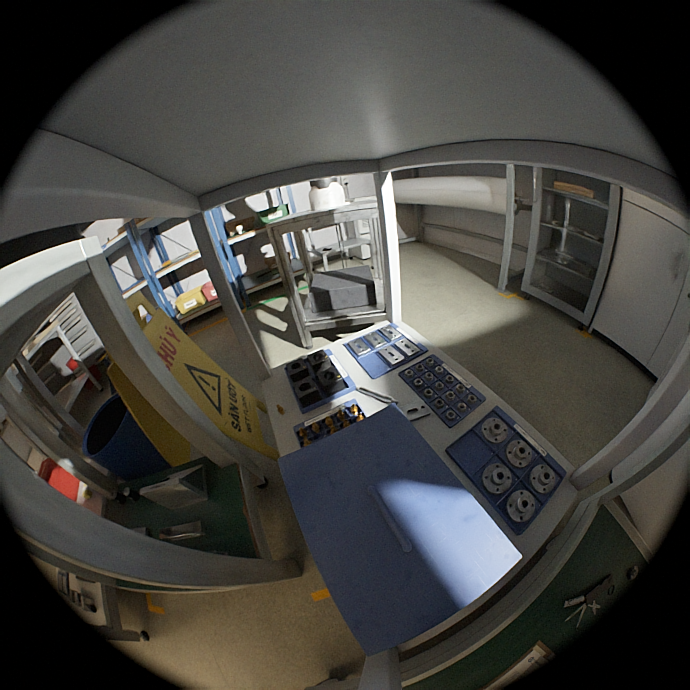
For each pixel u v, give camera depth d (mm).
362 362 602
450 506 212
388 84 81
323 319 983
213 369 604
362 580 160
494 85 54
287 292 874
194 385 460
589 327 773
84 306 160
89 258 144
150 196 114
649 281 290
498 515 242
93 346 1038
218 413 489
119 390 291
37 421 152
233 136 127
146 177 104
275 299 1634
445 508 212
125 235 917
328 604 282
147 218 950
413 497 235
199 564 141
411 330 682
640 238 268
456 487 230
